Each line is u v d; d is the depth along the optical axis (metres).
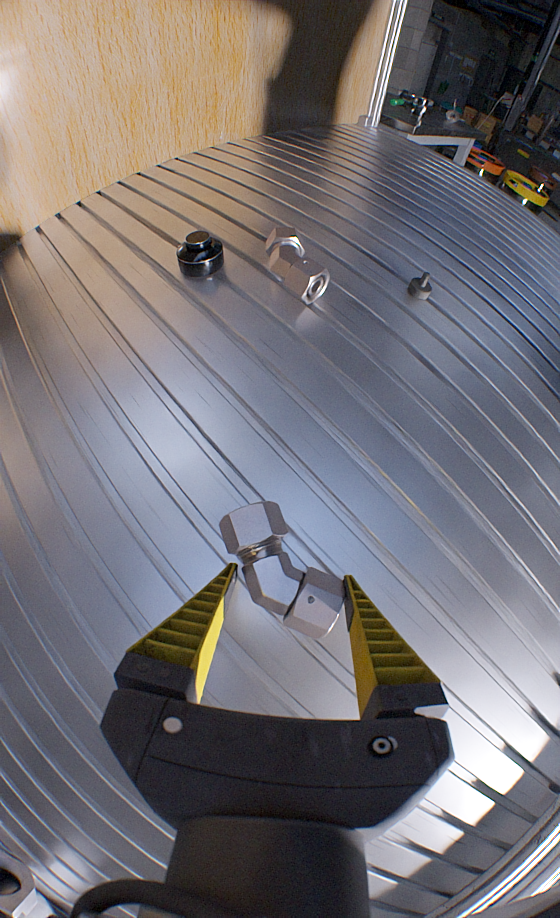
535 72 1.363
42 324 0.273
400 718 0.087
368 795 0.058
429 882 0.113
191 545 0.217
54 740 0.151
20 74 0.113
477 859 0.121
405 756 0.071
